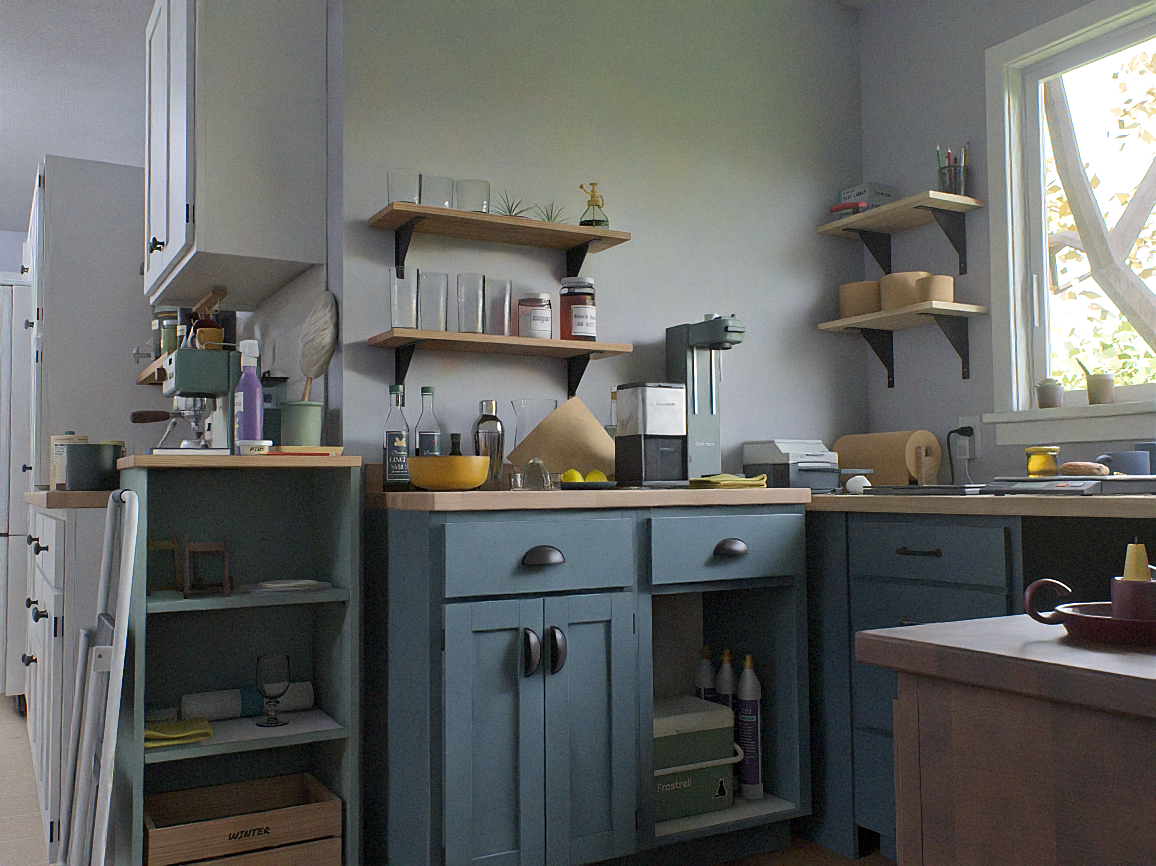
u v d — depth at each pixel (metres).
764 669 2.679
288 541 2.472
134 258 3.877
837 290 3.237
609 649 2.267
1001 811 0.661
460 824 2.070
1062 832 0.623
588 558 2.243
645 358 2.872
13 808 2.989
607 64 2.857
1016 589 2.125
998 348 2.835
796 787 2.535
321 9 2.603
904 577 2.358
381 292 2.506
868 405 3.275
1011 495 2.294
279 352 2.959
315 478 2.492
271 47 2.537
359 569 2.446
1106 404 2.532
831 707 2.575
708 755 2.507
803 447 2.889
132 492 1.988
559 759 2.185
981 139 2.917
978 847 0.675
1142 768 0.581
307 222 2.559
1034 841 0.640
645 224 2.894
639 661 2.318
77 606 2.270
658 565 2.331
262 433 2.358
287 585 2.220
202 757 2.355
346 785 2.237
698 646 2.901
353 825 2.212
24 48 3.584
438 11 2.616
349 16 2.500
